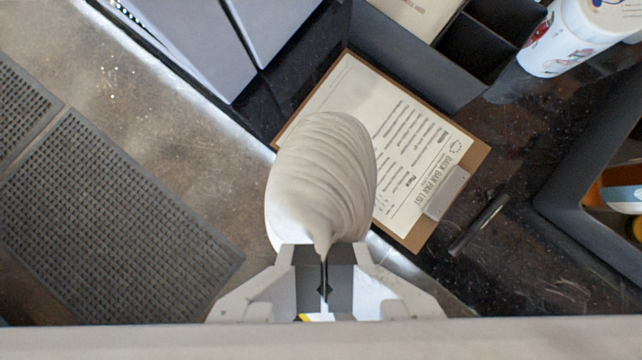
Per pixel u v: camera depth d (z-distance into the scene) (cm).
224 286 145.7
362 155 20.3
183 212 150.9
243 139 155.0
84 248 149.9
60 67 163.1
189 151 155.0
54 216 151.5
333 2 47.2
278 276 7.1
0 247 151.1
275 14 37.4
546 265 41.2
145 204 152.0
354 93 44.7
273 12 36.7
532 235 41.7
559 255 41.3
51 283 148.1
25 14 167.9
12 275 149.1
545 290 40.7
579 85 44.3
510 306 40.6
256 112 45.2
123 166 153.9
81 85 161.4
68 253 149.3
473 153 43.2
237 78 40.2
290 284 7.6
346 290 8.0
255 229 148.8
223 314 5.6
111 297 145.5
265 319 5.4
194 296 144.7
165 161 154.6
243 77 41.3
